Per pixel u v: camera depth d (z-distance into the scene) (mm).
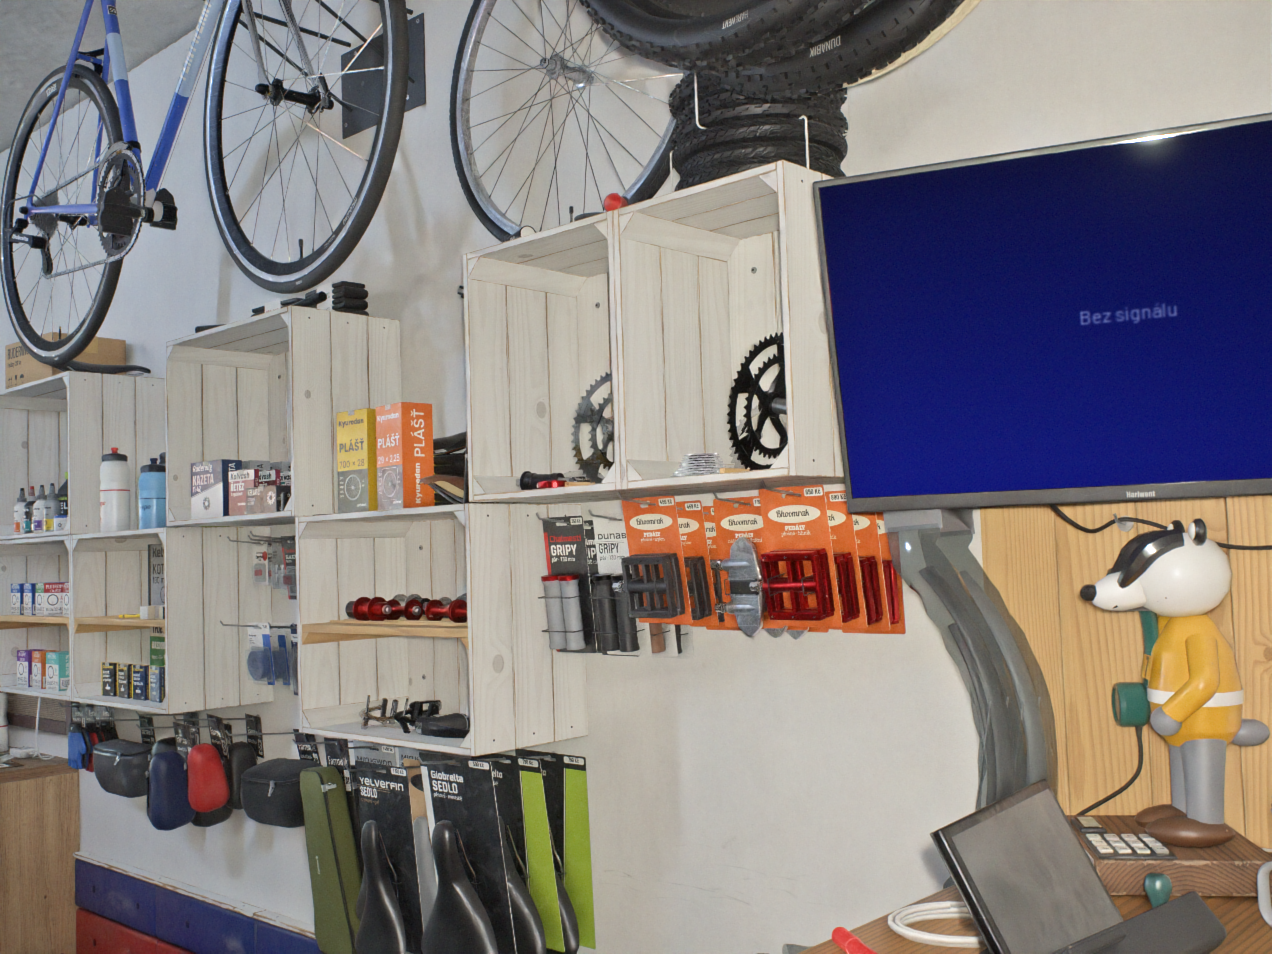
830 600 1760
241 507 2800
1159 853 1364
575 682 2337
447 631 2214
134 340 3689
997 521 1781
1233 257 1365
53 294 4099
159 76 3610
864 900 1935
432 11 2729
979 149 1825
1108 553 1670
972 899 977
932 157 1878
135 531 3050
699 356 2062
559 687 2307
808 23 1416
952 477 1538
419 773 2503
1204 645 1380
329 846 2688
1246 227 1353
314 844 2713
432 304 2710
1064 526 1713
